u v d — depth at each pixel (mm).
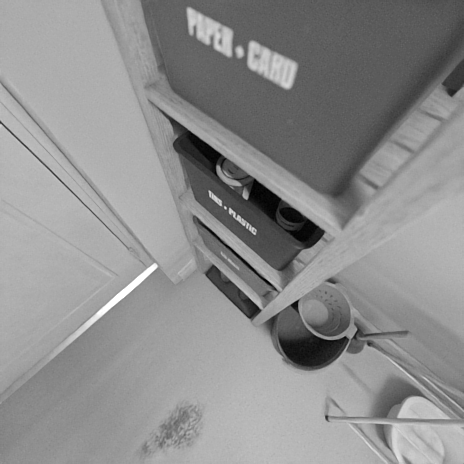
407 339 962
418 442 978
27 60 300
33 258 693
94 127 410
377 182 284
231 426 988
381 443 976
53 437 967
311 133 222
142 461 937
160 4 254
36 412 1003
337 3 145
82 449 951
